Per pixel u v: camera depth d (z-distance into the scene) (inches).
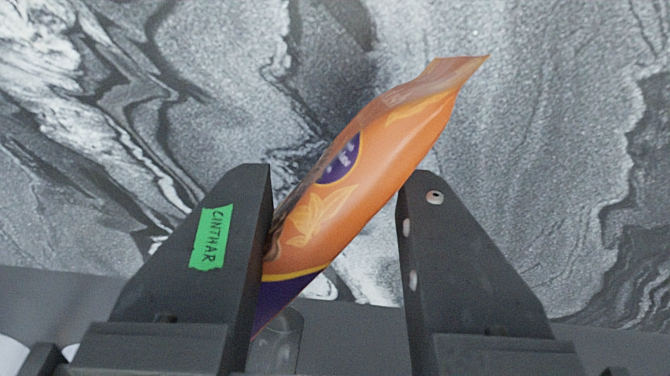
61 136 10.31
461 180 10.23
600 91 8.69
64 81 9.43
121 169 10.77
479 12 7.97
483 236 5.38
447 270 4.96
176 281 4.77
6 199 11.68
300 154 10.12
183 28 8.55
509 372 3.81
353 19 8.21
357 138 5.64
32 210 11.86
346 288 12.82
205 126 9.86
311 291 13.02
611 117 9.00
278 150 10.10
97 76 9.30
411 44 8.41
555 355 3.94
